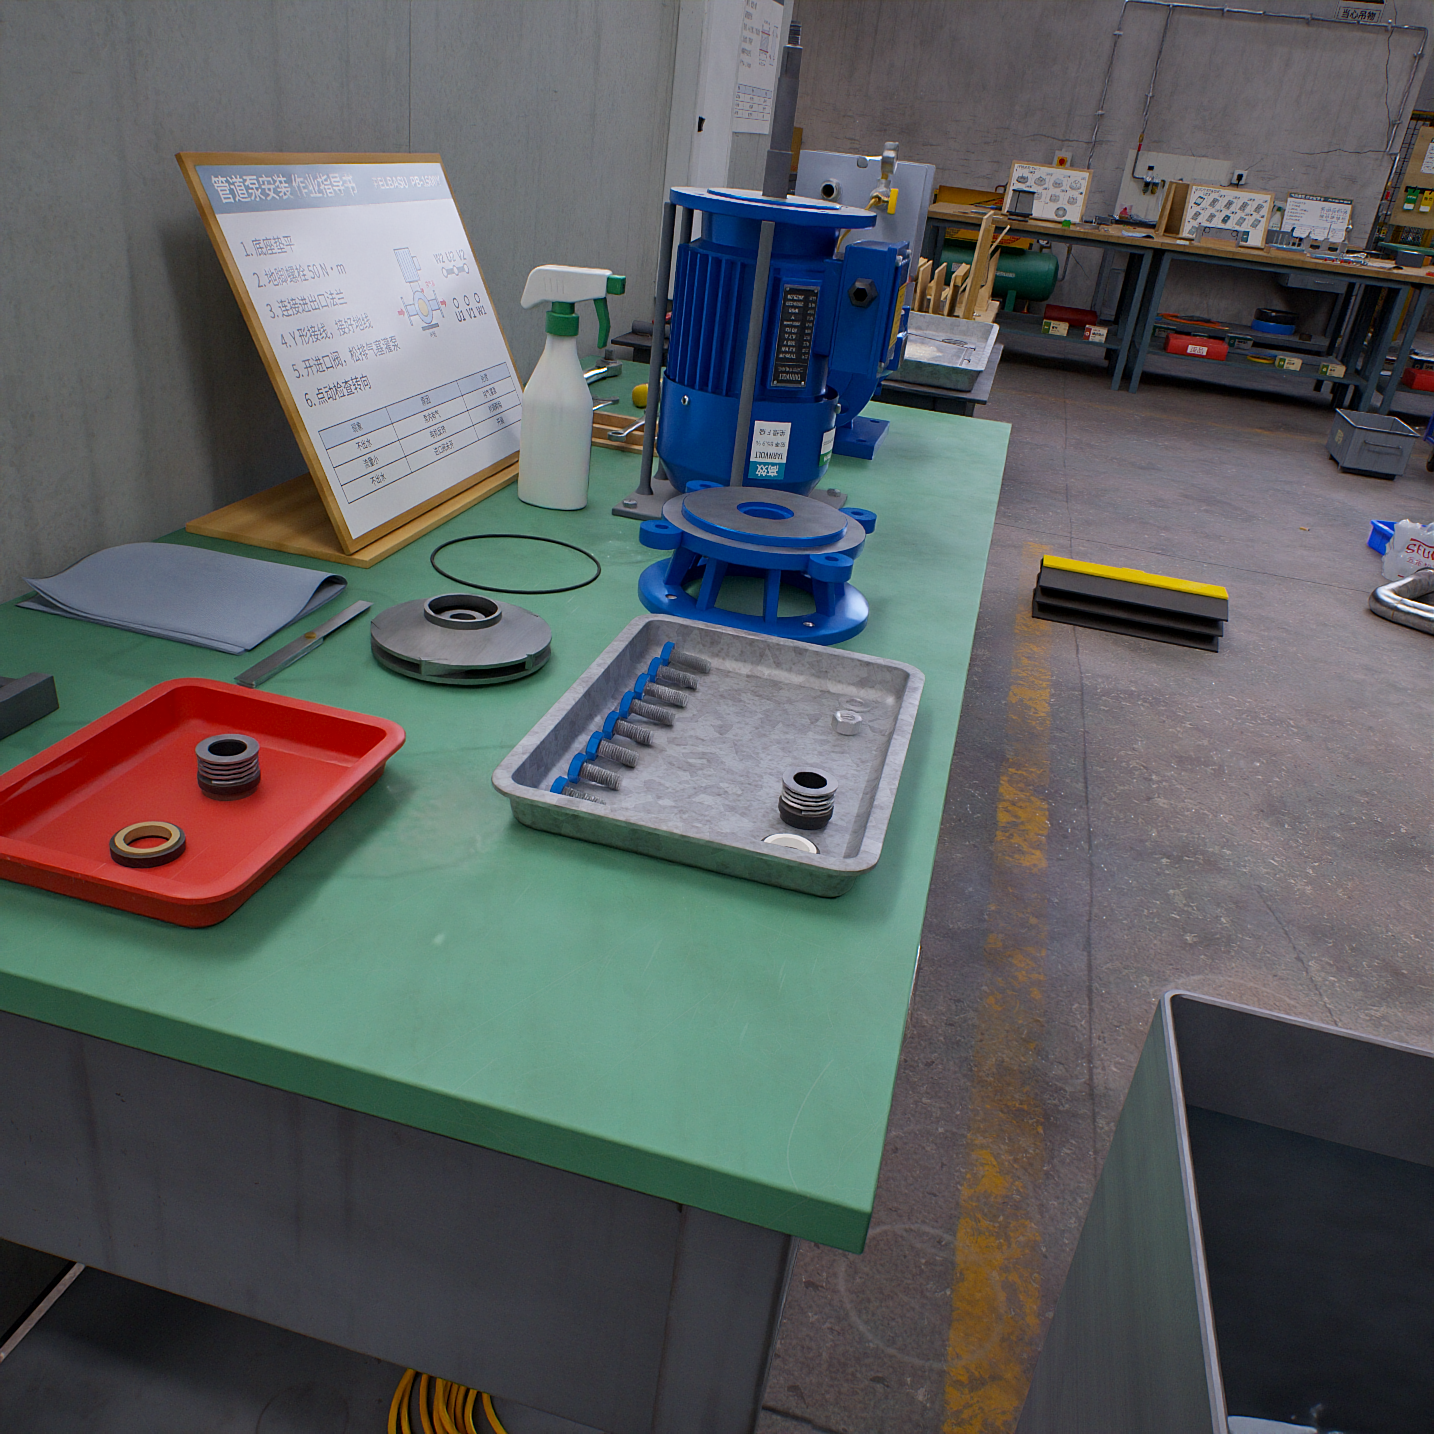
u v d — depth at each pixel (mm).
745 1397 586
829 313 1182
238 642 871
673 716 826
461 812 709
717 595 1012
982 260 4023
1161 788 2588
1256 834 2453
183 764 714
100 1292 1078
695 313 1183
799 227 1143
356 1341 727
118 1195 727
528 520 1203
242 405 1150
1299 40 8500
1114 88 8872
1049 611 3456
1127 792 2553
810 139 9490
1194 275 9219
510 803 698
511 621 910
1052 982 1938
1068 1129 1650
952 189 8904
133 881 567
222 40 1021
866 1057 561
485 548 1117
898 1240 1452
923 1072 1717
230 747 698
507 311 1691
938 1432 1244
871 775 797
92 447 972
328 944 590
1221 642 3440
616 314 2144
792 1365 1291
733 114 2427
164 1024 538
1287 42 8521
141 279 986
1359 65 8474
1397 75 8446
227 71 1035
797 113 9440
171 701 742
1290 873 2330
